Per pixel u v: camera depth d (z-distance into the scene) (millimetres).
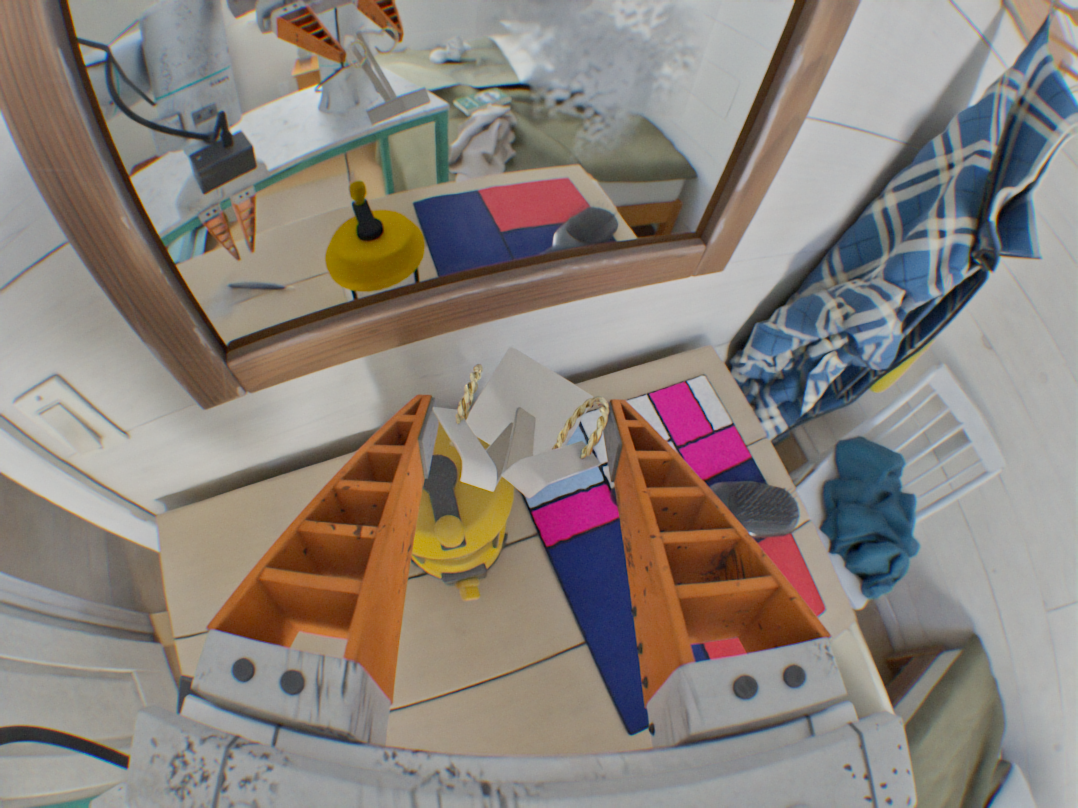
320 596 72
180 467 379
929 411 1141
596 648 400
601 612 416
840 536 1051
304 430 432
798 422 796
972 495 1011
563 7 167
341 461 459
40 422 211
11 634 391
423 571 420
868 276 467
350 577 92
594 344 525
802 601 72
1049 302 637
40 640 490
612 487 482
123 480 343
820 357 576
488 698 369
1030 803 385
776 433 681
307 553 85
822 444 1669
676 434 522
